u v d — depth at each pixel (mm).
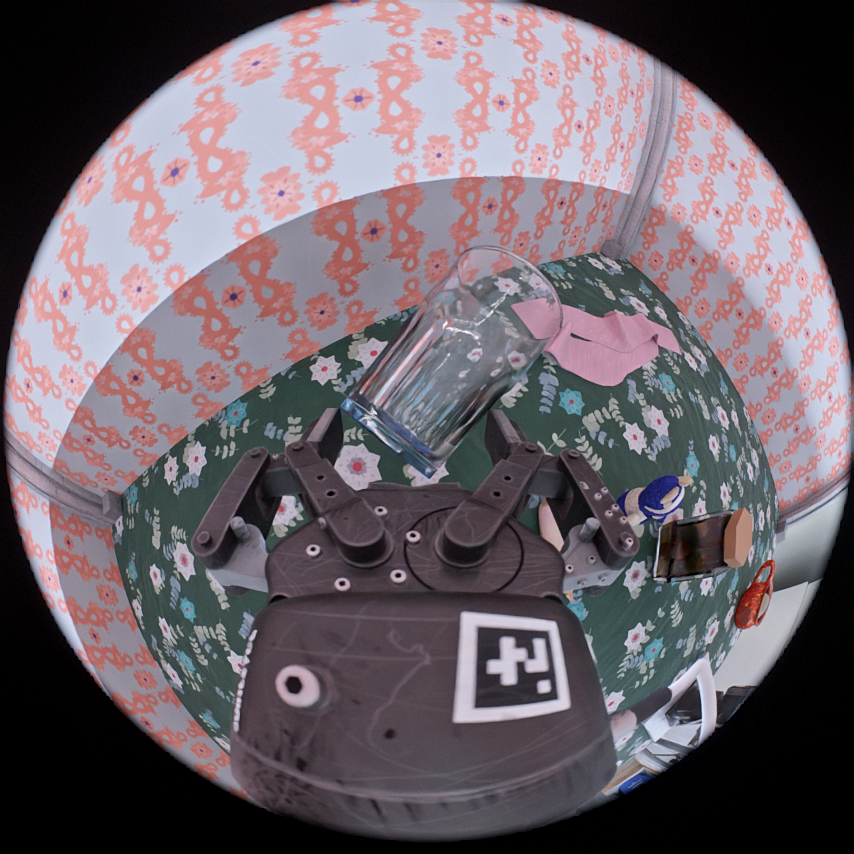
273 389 304
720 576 171
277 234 178
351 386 303
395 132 141
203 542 54
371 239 239
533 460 103
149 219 76
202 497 243
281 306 244
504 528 74
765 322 174
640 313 357
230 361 252
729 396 304
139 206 58
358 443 275
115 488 209
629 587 199
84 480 139
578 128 165
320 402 295
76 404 97
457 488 92
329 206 183
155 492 238
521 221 307
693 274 315
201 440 274
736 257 179
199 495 244
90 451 140
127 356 142
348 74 65
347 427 282
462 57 64
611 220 377
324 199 175
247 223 151
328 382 306
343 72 61
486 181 228
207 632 167
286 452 102
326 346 329
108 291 83
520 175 233
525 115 146
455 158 189
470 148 181
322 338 315
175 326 172
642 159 216
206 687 118
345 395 299
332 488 78
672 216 275
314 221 189
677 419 284
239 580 59
